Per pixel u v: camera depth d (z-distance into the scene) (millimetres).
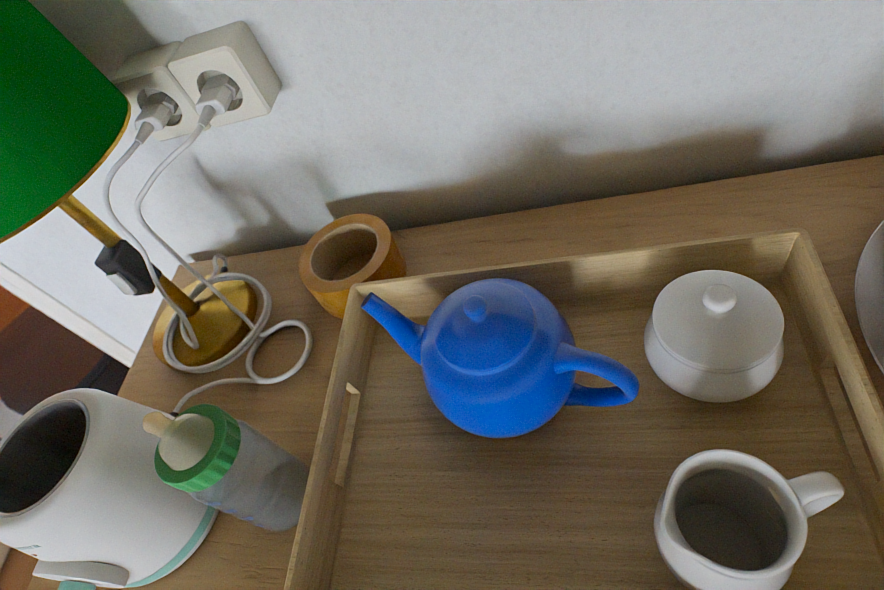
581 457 392
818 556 317
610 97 468
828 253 430
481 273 462
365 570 394
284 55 463
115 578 399
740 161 511
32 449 419
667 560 302
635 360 422
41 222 689
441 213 607
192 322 588
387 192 588
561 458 396
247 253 704
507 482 398
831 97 449
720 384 343
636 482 371
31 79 350
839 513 325
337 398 439
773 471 268
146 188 440
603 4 404
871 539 313
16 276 797
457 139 520
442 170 555
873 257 399
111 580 395
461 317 362
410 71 465
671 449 376
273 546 434
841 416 347
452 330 361
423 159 545
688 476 291
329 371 520
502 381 344
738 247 403
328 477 454
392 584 382
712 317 342
